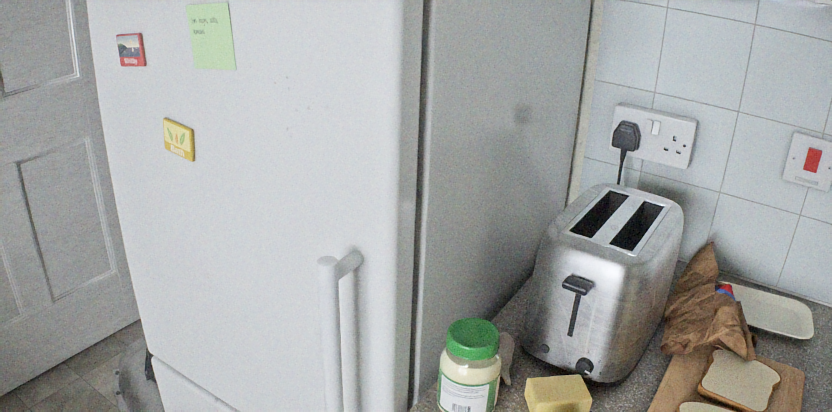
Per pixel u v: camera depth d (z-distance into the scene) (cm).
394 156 59.0
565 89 98.1
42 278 190.9
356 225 64.7
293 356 80.4
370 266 65.8
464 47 64.6
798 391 73.6
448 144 67.4
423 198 66.7
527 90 83.5
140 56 74.7
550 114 94.7
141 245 93.4
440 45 60.2
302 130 64.0
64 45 176.3
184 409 108.1
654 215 87.1
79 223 199.8
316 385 80.0
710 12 90.7
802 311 92.1
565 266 74.9
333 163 63.2
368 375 73.0
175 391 107.2
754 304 94.9
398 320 68.7
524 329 83.5
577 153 114.6
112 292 218.0
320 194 66.0
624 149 102.0
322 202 66.2
